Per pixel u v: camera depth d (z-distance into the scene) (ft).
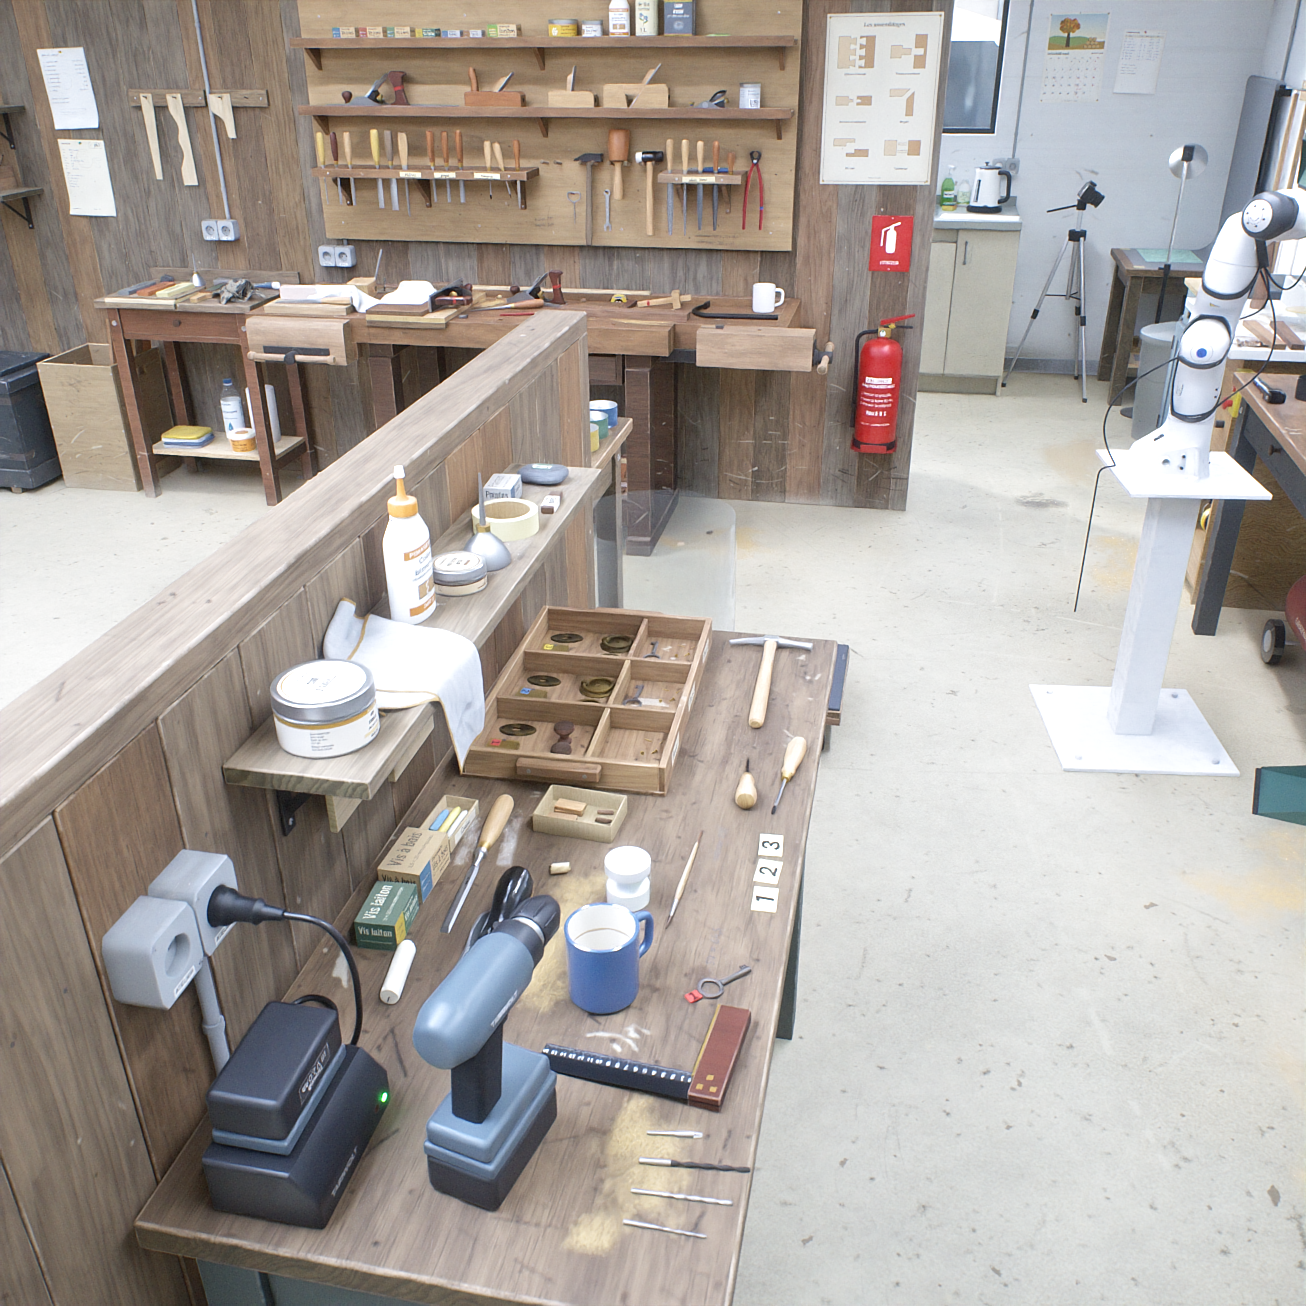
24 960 3.181
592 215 15.378
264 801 4.369
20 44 16.195
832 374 15.973
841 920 9.127
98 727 3.397
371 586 5.109
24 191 16.692
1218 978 8.550
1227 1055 7.919
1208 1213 6.880
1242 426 12.178
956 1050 7.975
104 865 3.480
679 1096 4.011
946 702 12.002
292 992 4.497
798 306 15.131
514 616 7.119
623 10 14.152
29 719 3.416
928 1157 7.231
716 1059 4.111
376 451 5.506
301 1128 3.627
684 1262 3.511
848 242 15.186
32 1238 3.320
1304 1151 7.249
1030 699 12.043
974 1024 8.179
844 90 14.416
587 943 4.518
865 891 9.427
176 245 17.033
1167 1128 7.405
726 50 14.365
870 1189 7.037
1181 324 17.524
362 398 17.514
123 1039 3.648
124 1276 3.766
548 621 7.063
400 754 4.199
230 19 15.493
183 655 3.779
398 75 15.023
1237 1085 7.698
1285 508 13.236
